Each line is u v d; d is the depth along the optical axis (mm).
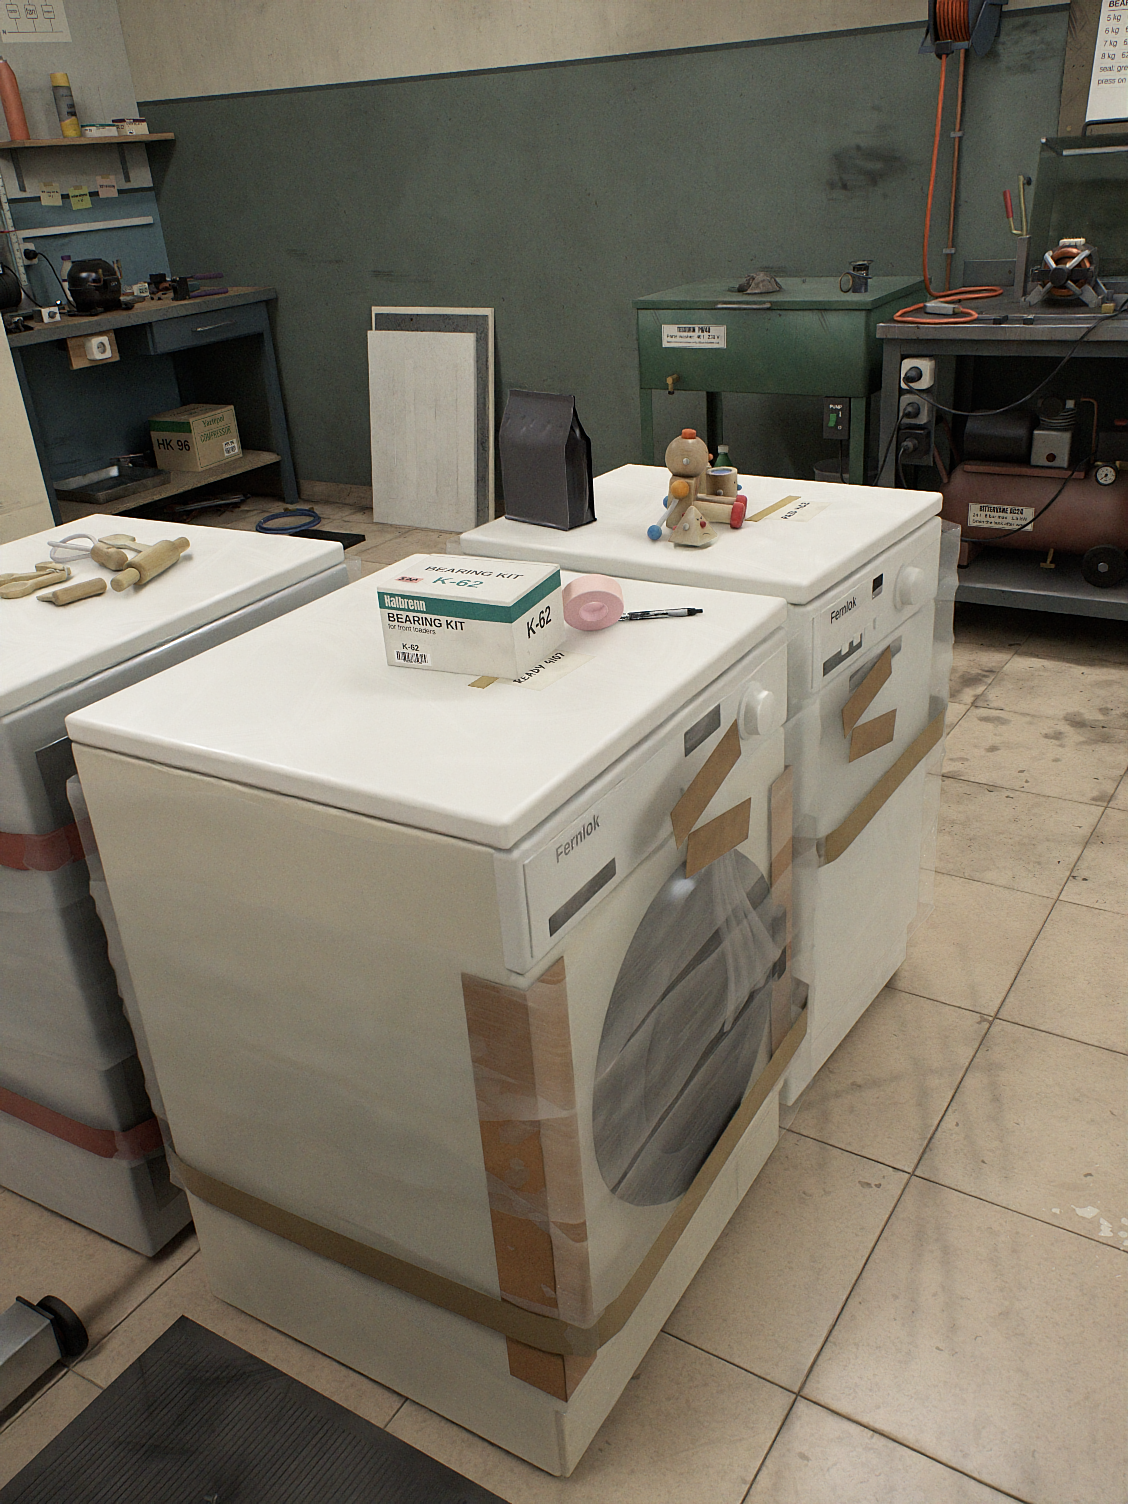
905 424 3404
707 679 1368
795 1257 1723
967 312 3269
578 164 4311
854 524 1788
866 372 3438
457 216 4635
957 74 3615
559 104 4264
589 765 1180
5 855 1510
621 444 4651
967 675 3415
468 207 4597
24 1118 1762
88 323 4513
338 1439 1526
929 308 3359
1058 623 3704
